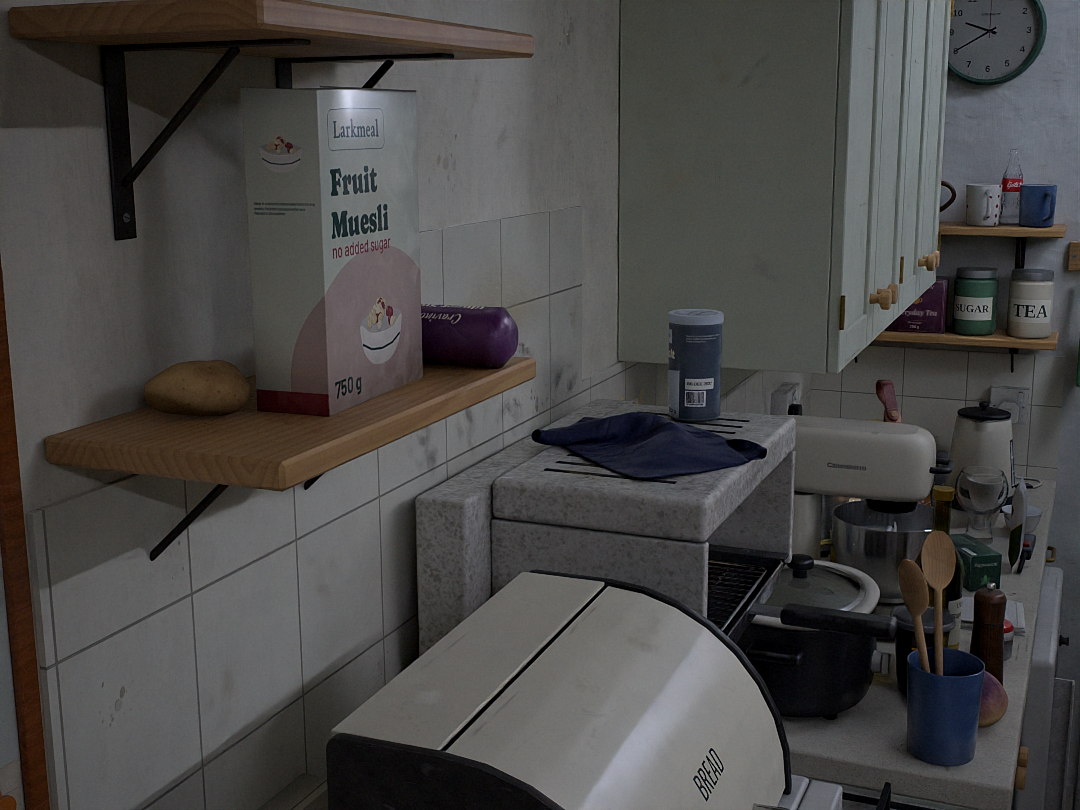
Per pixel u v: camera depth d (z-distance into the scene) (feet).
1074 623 10.868
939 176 9.519
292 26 2.688
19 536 2.924
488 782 2.878
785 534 5.661
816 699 6.325
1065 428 10.604
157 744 3.469
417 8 4.511
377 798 2.998
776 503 5.651
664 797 3.144
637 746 3.222
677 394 5.452
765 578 5.610
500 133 5.209
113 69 3.138
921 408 11.005
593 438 5.055
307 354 3.197
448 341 3.790
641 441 5.017
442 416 3.448
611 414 5.641
